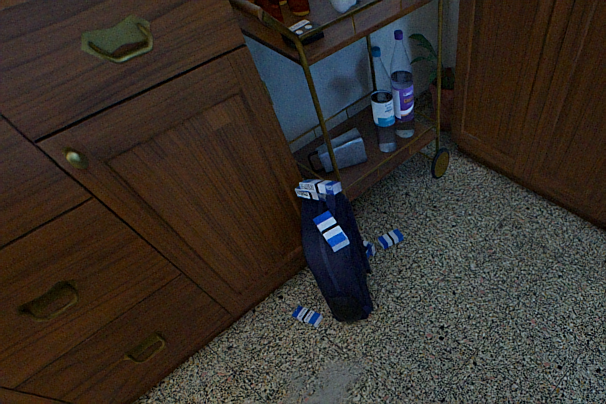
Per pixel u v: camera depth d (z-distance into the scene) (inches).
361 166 49.71
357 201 57.61
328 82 50.34
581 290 50.55
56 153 22.73
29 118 20.93
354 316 44.14
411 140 52.43
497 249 53.64
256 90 29.79
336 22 31.30
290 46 32.24
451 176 60.64
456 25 60.44
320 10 35.35
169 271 33.62
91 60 21.44
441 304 49.09
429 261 52.39
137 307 33.33
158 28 22.87
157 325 36.19
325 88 50.55
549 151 50.02
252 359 44.92
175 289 35.28
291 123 49.77
